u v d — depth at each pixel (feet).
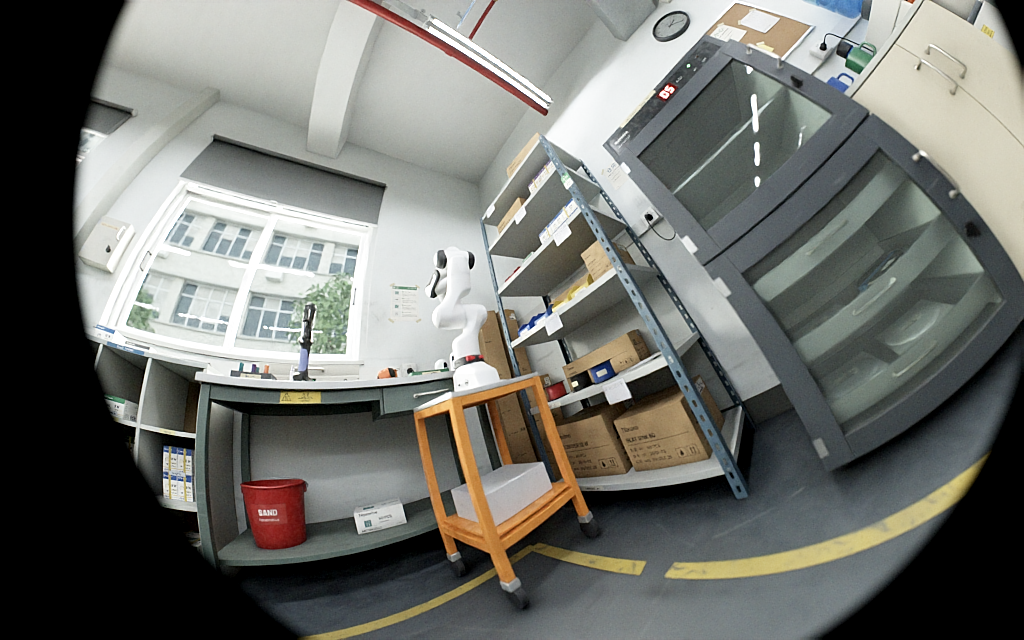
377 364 3.695
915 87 0.744
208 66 2.490
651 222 3.983
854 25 1.828
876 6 1.115
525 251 5.768
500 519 1.380
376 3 3.613
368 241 5.435
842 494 0.539
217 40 2.296
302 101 4.994
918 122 0.764
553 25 6.610
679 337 3.370
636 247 4.297
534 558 1.345
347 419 2.693
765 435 1.857
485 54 4.940
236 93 3.546
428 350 4.610
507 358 5.281
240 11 2.313
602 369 2.908
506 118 8.609
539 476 1.943
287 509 0.838
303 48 4.058
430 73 6.368
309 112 5.331
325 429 2.336
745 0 3.325
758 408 2.270
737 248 1.704
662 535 1.205
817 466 0.932
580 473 2.554
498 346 5.190
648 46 5.032
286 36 3.568
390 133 7.185
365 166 6.621
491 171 9.702
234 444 1.128
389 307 4.629
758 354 2.519
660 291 3.784
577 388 3.199
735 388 2.589
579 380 3.243
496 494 1.554
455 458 3.266
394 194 6.826
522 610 0.659
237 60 3.040
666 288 3.607
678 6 4.550
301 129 5.404
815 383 1.048
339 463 2.125
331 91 4.554
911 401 0.496
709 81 2.112
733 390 2.466
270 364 1.844
